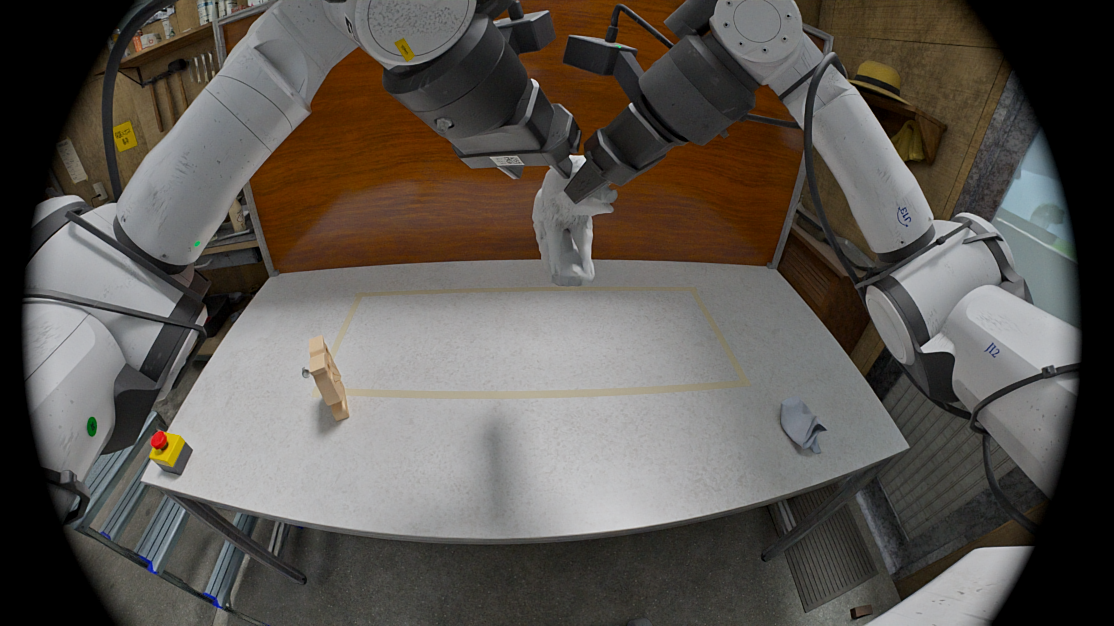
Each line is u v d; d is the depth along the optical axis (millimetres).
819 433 665
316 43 170
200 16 819
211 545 933
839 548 1073
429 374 771
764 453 636
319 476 555
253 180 853
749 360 842
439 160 929
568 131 293
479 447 644
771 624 894
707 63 231
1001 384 118
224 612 756
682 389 768
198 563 857
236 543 664
